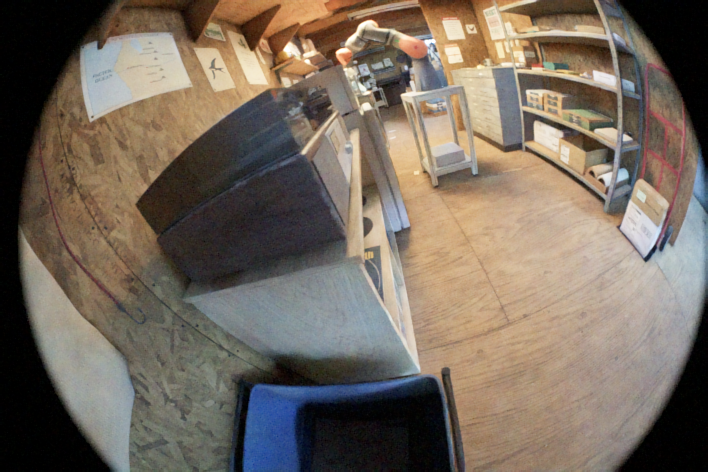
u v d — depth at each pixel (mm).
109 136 199
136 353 206
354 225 348
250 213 273
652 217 381
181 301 376
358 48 1343
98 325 141
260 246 310
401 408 475
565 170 1318
